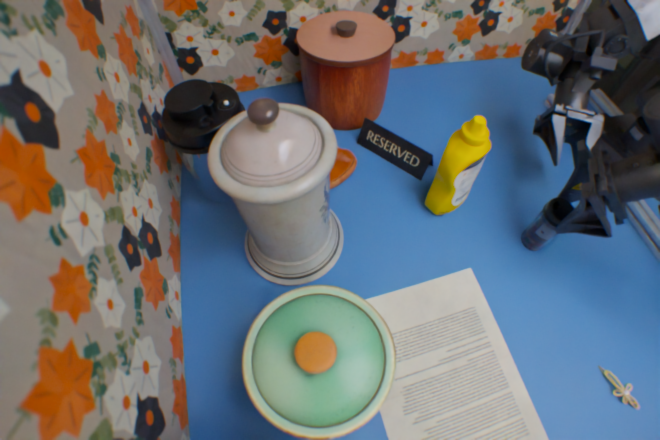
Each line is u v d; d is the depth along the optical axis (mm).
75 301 265
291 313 368
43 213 247
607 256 547
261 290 524
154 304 419
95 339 280
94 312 288
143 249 422
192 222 588
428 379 454
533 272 535
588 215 422
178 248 553
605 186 367
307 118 391
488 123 713
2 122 219
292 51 711
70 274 266
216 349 476
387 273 538
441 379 454
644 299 504
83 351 260
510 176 638
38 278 228
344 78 576
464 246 561
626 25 414
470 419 424
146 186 469
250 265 546
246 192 340
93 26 369
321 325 358
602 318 490
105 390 275
